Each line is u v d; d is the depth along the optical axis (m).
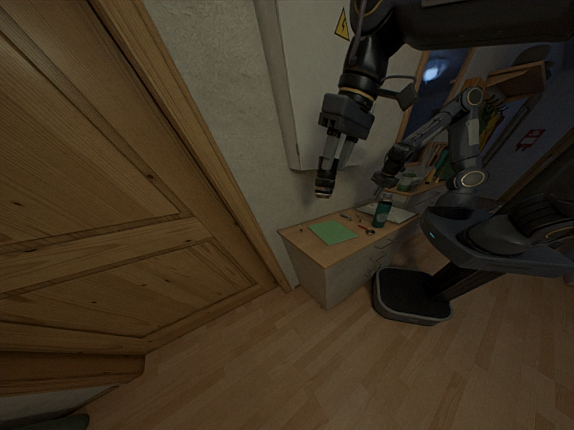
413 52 0.612
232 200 0.532
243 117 0.425
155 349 0.901
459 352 0.908
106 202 0.435
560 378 0.809
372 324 1.046
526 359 0.880
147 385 0.777
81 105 0.332
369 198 1.124
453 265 0.821
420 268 1.522
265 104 0.436
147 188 0.467
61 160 0.354
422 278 1.137
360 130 0.277
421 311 0.912
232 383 0.785
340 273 0.711
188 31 0.298
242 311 1.122
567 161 0.363
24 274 0.425
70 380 0.587
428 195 1.214
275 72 0.382
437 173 1.538
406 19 0.163
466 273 0.726
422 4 0.149
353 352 0.905
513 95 1.456
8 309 0.449
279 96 0.418
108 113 0.351
